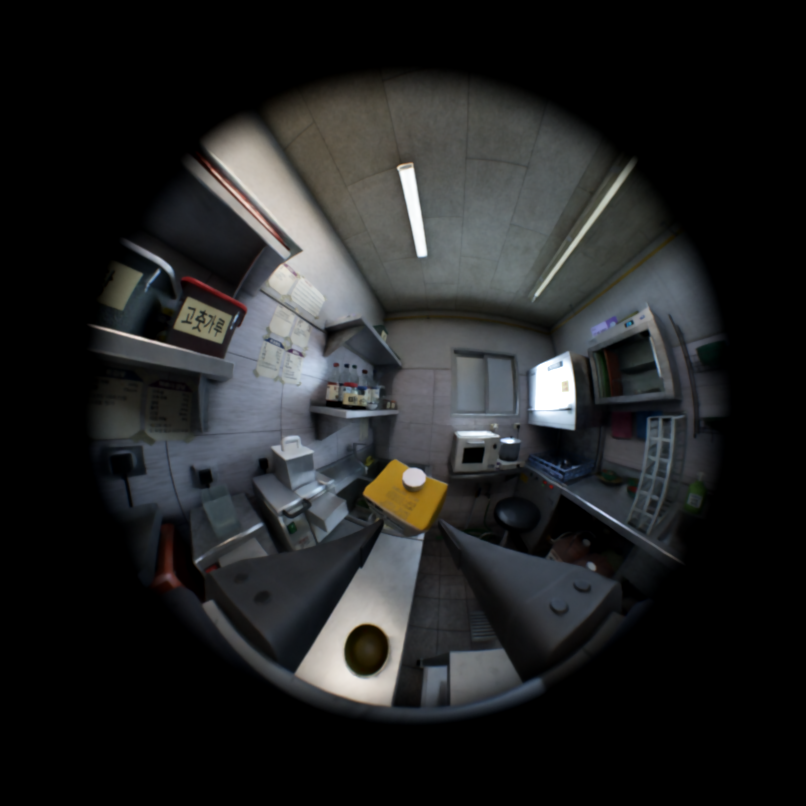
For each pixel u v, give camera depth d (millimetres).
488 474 791
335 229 361
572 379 446
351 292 749
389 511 86
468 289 914
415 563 214
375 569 179
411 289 1027
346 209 251
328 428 577
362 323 583
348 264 616
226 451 140
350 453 893
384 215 328
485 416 1107
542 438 921
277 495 193
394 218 351
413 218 336
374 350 931
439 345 1264
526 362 1051
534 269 441
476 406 1214
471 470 830
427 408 1227
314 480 346
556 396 610
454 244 502
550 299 606
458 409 1248
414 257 663
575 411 415
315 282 433
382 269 783
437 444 1172
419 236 457
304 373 509
